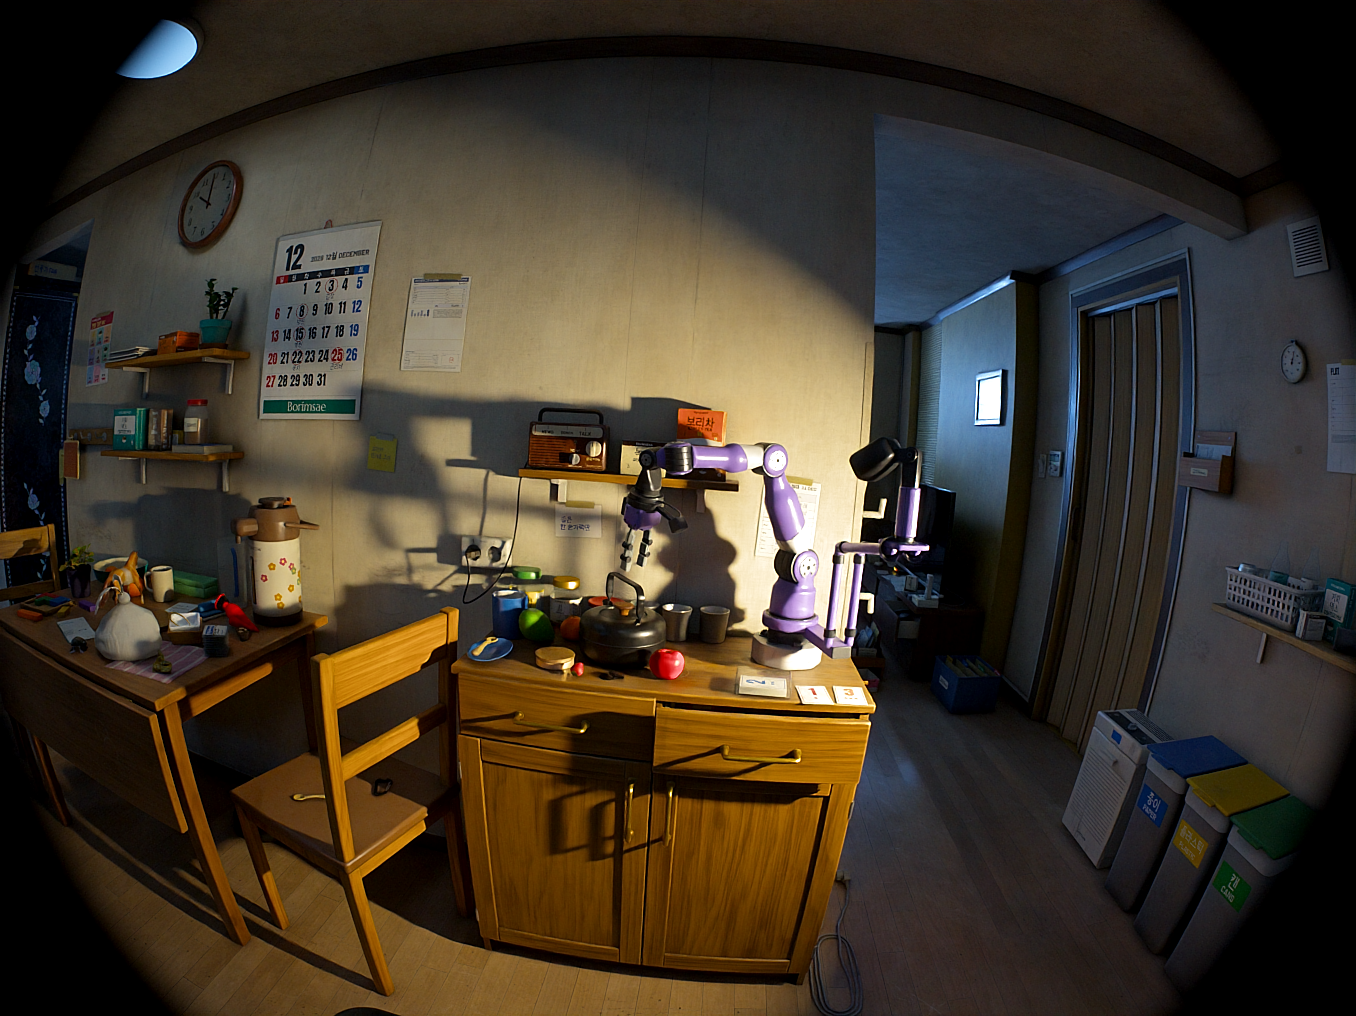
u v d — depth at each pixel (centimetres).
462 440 151.9
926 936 138.7
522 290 146.4
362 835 108.3
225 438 157.2
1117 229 201.6
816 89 134.7
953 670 312.9
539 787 119.2
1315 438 107.0
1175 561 180.3
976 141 137.2
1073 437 266.7
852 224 139.0
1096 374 253.7
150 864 115.0
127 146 133.6
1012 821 193.4
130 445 148.1
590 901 122.3
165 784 88.0
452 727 132.9
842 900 158.6
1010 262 285.2
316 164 145.3
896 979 122.9
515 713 116.5
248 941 104.9
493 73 139.2
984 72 123.9
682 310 144.6
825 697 115.9
